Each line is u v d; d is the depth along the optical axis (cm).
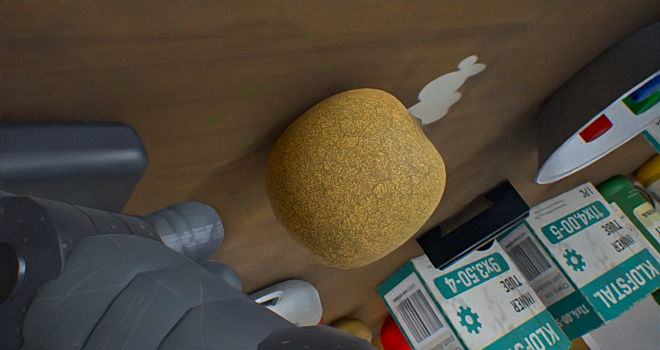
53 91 11.0
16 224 5.7
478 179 34.9
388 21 14.9
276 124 16.4
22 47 9.7
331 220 14.2
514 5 17.8
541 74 24.5
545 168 29.0
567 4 19.8
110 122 12.1
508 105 25.7
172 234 10.7
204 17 11.3
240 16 11.8
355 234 14.2
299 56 14.1
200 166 16.2
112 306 5.0
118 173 11.8
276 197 14.9
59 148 10.9
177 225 10.8
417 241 39.9
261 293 30.0
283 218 14.9
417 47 16.9
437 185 14.5
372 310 61.0
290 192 14.5
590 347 107.0
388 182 13.9
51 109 11.3
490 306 47.8
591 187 61.2
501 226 38.2
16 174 10.3
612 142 33.8
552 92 27.5
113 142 11.8
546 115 28.5
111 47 10.8
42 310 5.3
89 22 10.0
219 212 19.5
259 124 15.9
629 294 53.7
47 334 5.1
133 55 11.2
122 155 11.7
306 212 14.4
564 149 32.9
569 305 53.2
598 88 25.5
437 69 18.8
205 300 5.2
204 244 11.2
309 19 13.1
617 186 67.4
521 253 56.3
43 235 5.5
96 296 5.1
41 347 5.2
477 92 22.5
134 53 11.2
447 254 39.0
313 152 14.4
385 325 70.4
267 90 14.7
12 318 5.5
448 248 39.1
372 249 14.6
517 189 44.5
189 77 12.7
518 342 46.7
